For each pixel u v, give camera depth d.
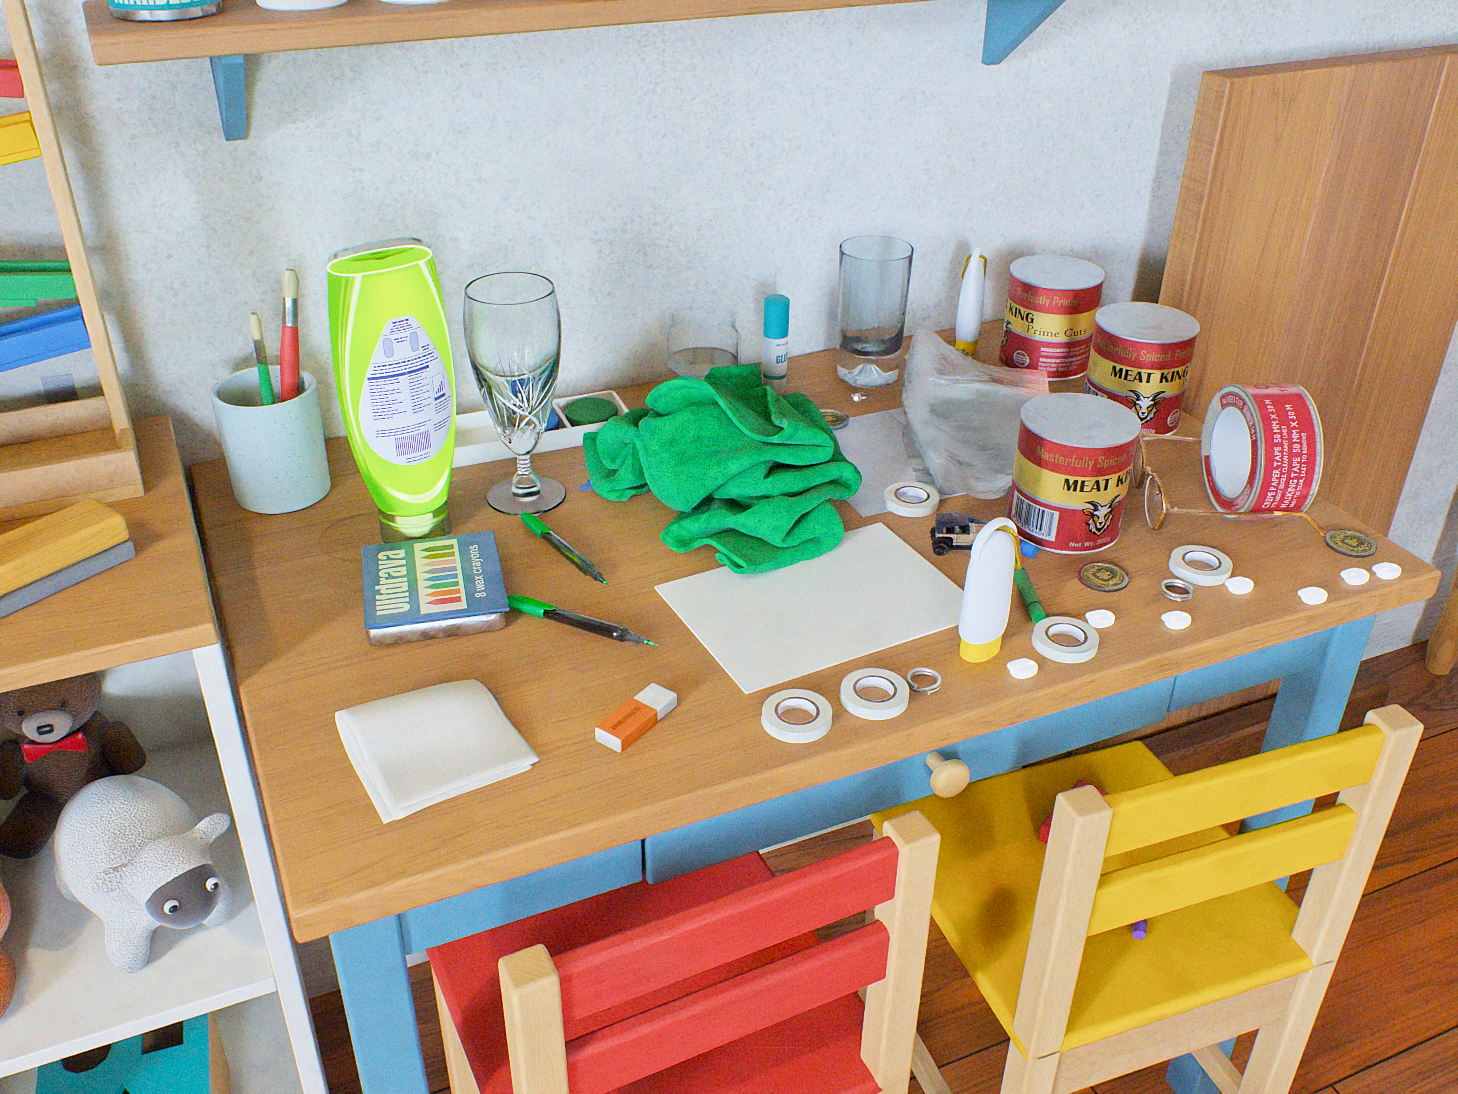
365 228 1.166
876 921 0.929
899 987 0.947
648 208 1.266
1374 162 1.461
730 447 1.105
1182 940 1.118
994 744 0.998
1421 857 1.772
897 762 0.962
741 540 1.064
